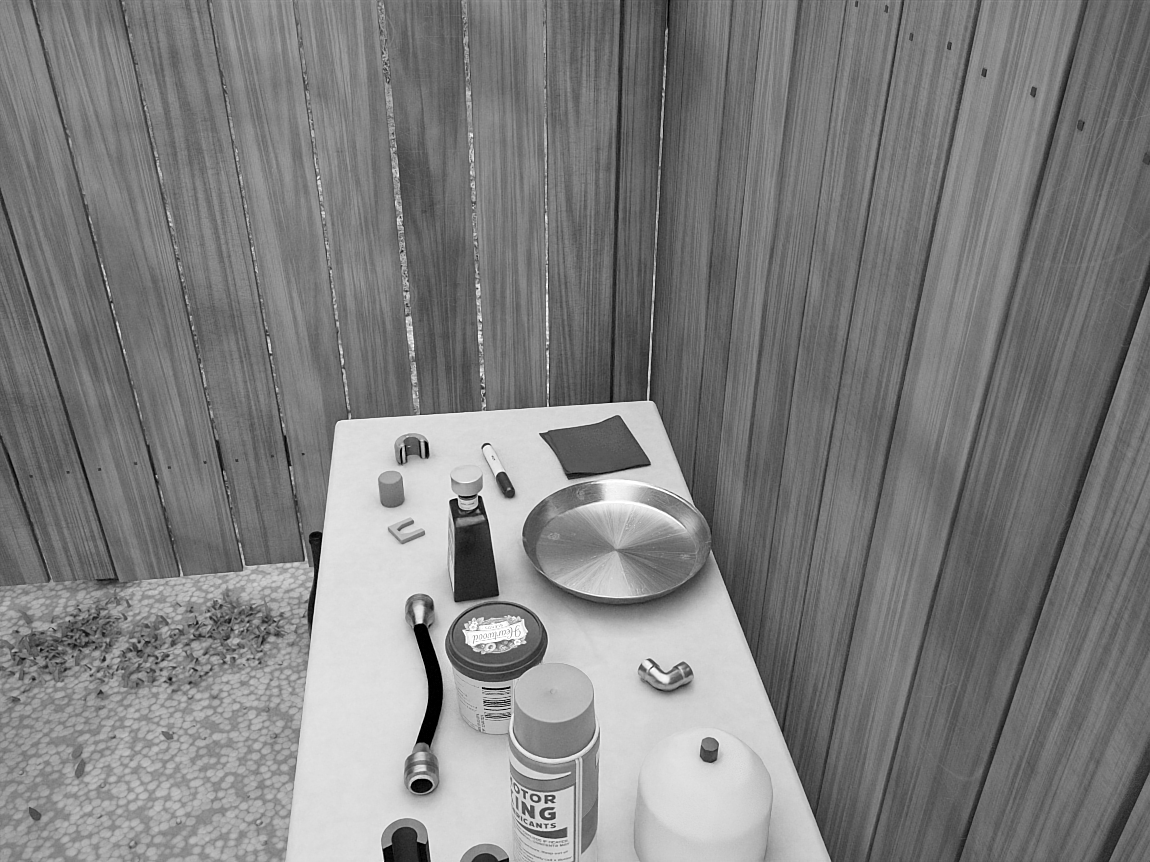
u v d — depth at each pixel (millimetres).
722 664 1274
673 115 1959
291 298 2126
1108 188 699
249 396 2234
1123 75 676
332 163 1994
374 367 2240
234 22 1834
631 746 1165
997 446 865
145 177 1959
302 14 1845
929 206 956
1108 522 724
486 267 2151
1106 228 704
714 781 973
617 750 1160
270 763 2054
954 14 887
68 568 2411
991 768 912
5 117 1869
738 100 1531
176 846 1895
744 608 1697
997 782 903
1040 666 822
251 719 2149
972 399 899
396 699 1221
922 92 954
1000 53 819
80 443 2241
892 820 1138
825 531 1286
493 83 1954
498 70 1943
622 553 1433
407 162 2012
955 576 954
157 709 2169
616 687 1240
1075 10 720
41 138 1897
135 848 1891
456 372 2273
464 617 1178
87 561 2408
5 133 1884
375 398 2281
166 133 1921
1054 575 794
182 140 1931
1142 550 689
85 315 2088
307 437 2307
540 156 2042
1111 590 725
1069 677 783
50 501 2309
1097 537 737
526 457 1653
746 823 969
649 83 1992
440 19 1881
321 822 1078
